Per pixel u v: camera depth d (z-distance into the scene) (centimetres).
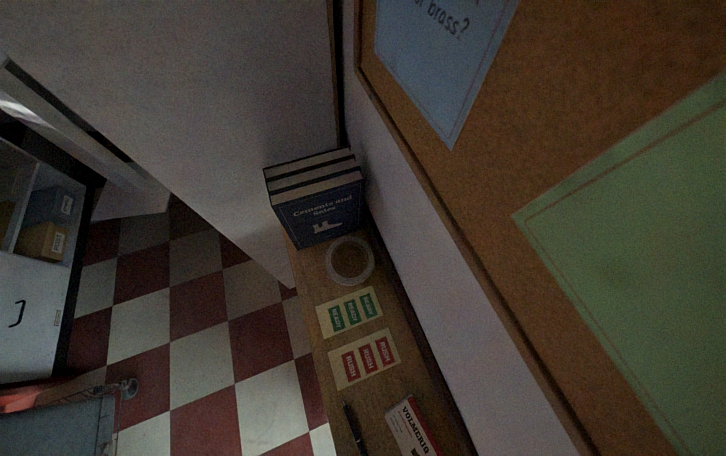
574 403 15.0
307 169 42.3
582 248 11.5
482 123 15.3
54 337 122.9
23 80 155.4
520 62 11.9
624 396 11.9
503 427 26.7
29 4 24.3
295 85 41.1
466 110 16.0
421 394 44.9
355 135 48.7
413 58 19.9
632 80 8.4
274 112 44.0
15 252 133.7
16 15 24.6
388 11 21.3
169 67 32.8
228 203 60.8
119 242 161.6
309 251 57.7
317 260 56.7
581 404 14.5
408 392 45.0
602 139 9.7
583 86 9.8
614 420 12.8
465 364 31.3
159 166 45.0
